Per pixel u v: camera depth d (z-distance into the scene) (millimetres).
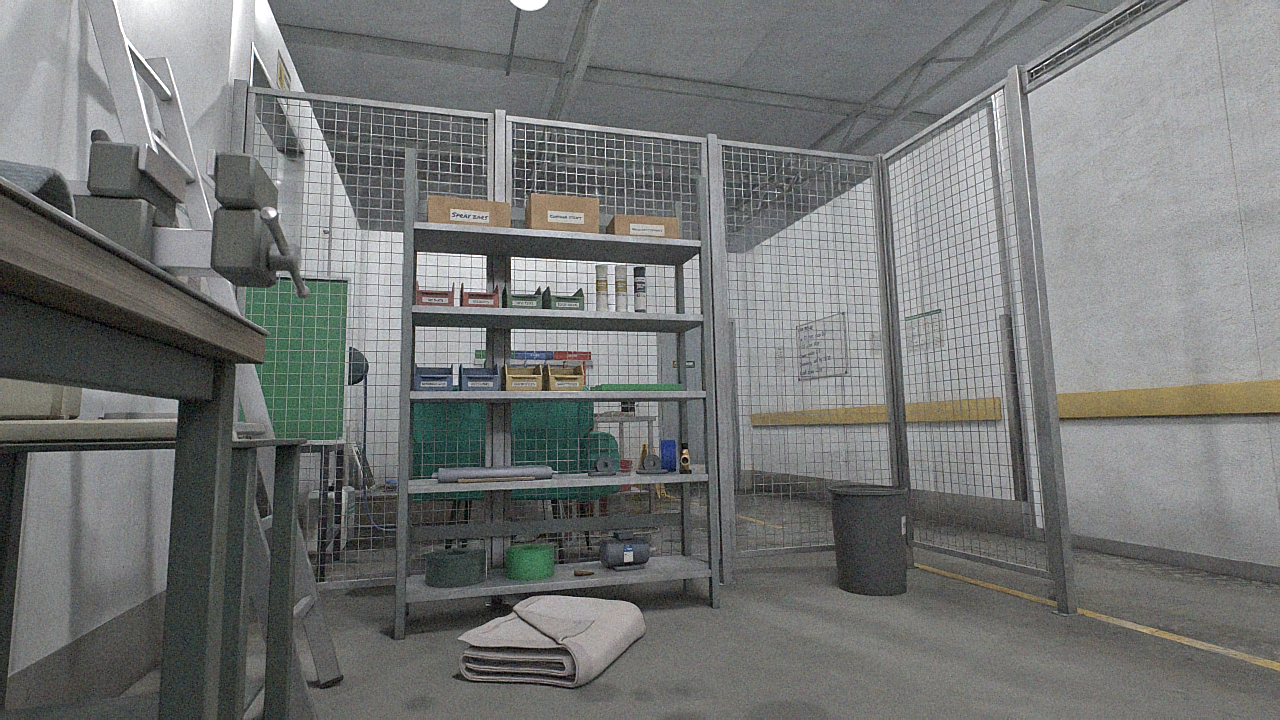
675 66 8417
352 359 5072
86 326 533
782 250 7476
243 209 689
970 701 1787
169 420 1107
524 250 2952
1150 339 3554
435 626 2576
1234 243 3181
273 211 648
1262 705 1728
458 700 1857
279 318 4077
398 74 8483
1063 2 6183
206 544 807
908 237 5434
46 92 1544
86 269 454
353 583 2735
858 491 2958
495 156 3108
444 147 10545
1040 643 2246
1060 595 2592
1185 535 3371
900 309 5516
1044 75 2712
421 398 2538
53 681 1603
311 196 4544
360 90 8859
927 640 2299
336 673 1975
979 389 4687
